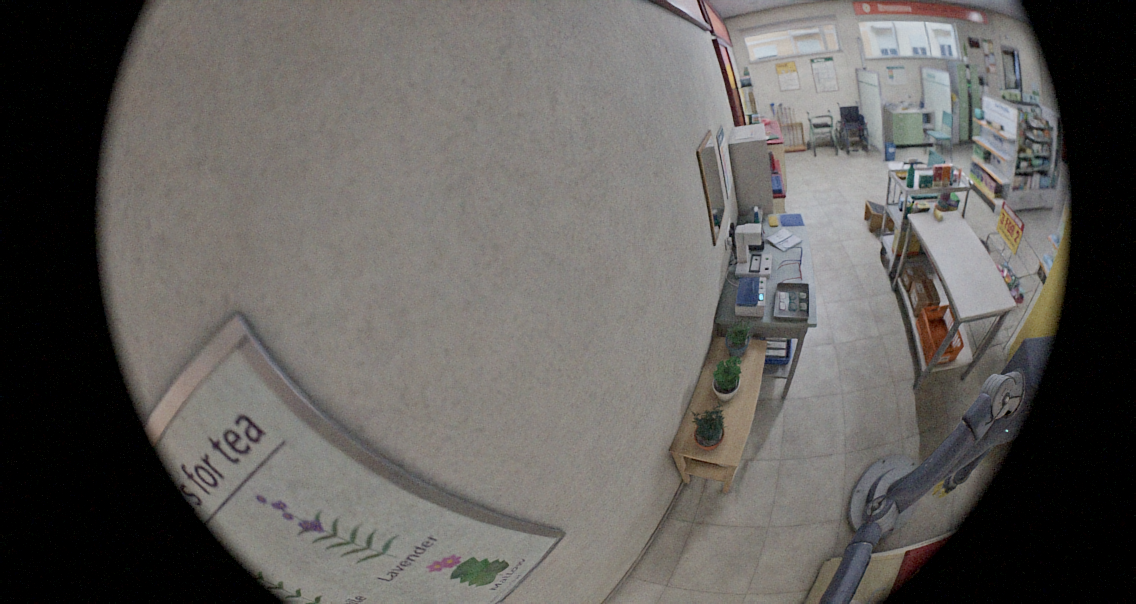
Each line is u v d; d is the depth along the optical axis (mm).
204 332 64
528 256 386
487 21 332
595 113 532
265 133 133
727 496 924
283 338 137
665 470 848
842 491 538
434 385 256
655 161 747
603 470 501
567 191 457
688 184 978
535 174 403
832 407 1052
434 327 269
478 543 215
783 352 1360
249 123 117
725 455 727
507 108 365
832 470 699
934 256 782
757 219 1723
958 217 762
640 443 649
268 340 123
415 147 264
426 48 265
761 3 3287
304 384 142
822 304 1790
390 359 222
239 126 108
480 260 325
